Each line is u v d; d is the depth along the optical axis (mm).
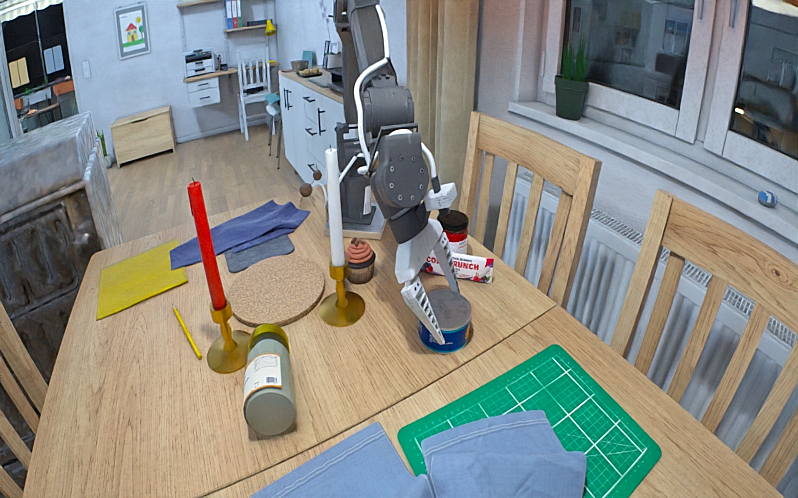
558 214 800
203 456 390
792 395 563
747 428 675
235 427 429
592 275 1094
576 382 488
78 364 474
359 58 531
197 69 3967
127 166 3870
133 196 3090
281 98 3124
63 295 774
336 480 382
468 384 497
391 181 430
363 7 561
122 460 364
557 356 530
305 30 3580
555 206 1175
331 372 512
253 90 4409
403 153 431
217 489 361
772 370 608
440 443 419
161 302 619
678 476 354
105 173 1133
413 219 505
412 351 548
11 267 646
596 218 1070
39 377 553
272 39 4773
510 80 1394
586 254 1099
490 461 348
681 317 832
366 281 683
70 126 871
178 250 749
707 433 392
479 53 1512
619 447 398
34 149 686
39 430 363
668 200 554
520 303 638
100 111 3772
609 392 471
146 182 3378
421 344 560
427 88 1538
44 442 352
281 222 836
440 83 1431
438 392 487
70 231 756
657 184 949
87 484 327
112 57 3652
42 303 734
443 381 502
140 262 723
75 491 315
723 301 726
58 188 701
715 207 798
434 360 534
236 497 356
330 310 610
